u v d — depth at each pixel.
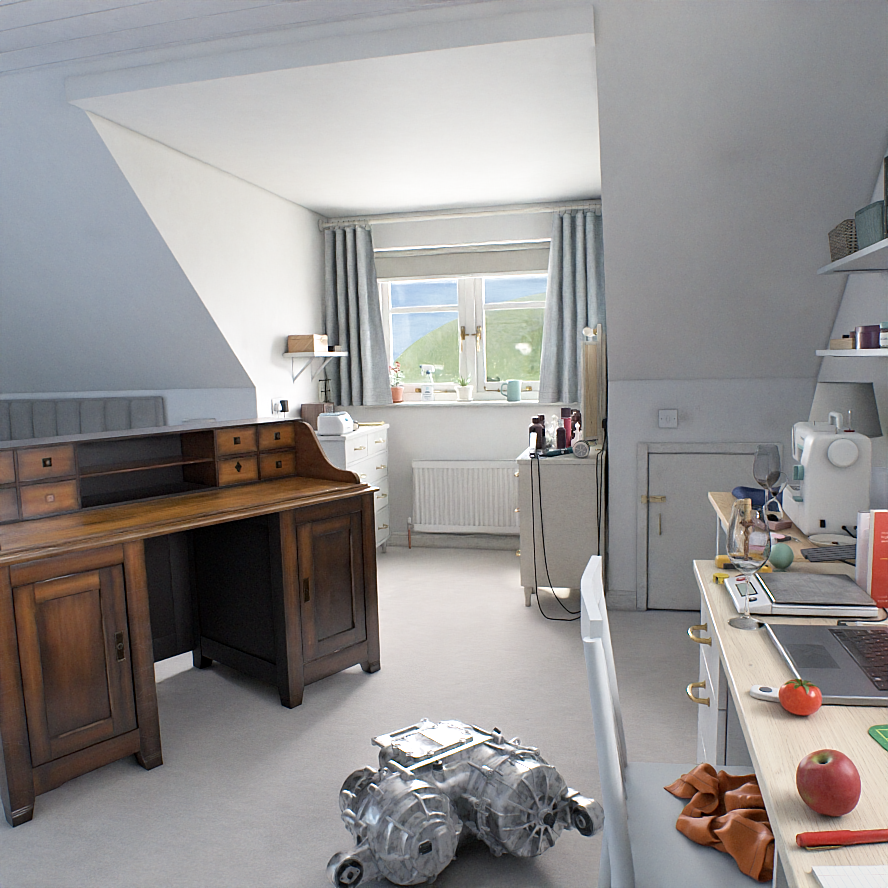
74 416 4.349
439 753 1.965
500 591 4.190
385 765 2.015
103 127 2.894
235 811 2.156
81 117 2.815
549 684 2.971
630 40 2.326
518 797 1.812
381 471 4.935
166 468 3.089
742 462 3.622
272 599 2.828
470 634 3.544
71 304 3.754
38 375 4.327
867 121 2.431
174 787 2.285
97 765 2.253
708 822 1.238
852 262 2.272
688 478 3.688
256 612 2.905
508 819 1.794
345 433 4.369
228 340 3.856
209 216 3.668
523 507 3.847
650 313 3.304
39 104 2.785
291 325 4.590
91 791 2.262
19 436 4.447
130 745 2.333
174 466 3.116
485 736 2.062
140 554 2.334
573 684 2.964
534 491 3.825
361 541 3.045
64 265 3.519
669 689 2.887
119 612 2.293
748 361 3.474
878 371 2.630
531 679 3.023
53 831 2.056
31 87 2.726
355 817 1.818
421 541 5.232
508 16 2.309
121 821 2.107
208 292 3.666
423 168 3.873
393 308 5.286
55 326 3.920
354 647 3.040
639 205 2.842
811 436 2.070
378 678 3.073
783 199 2.730
